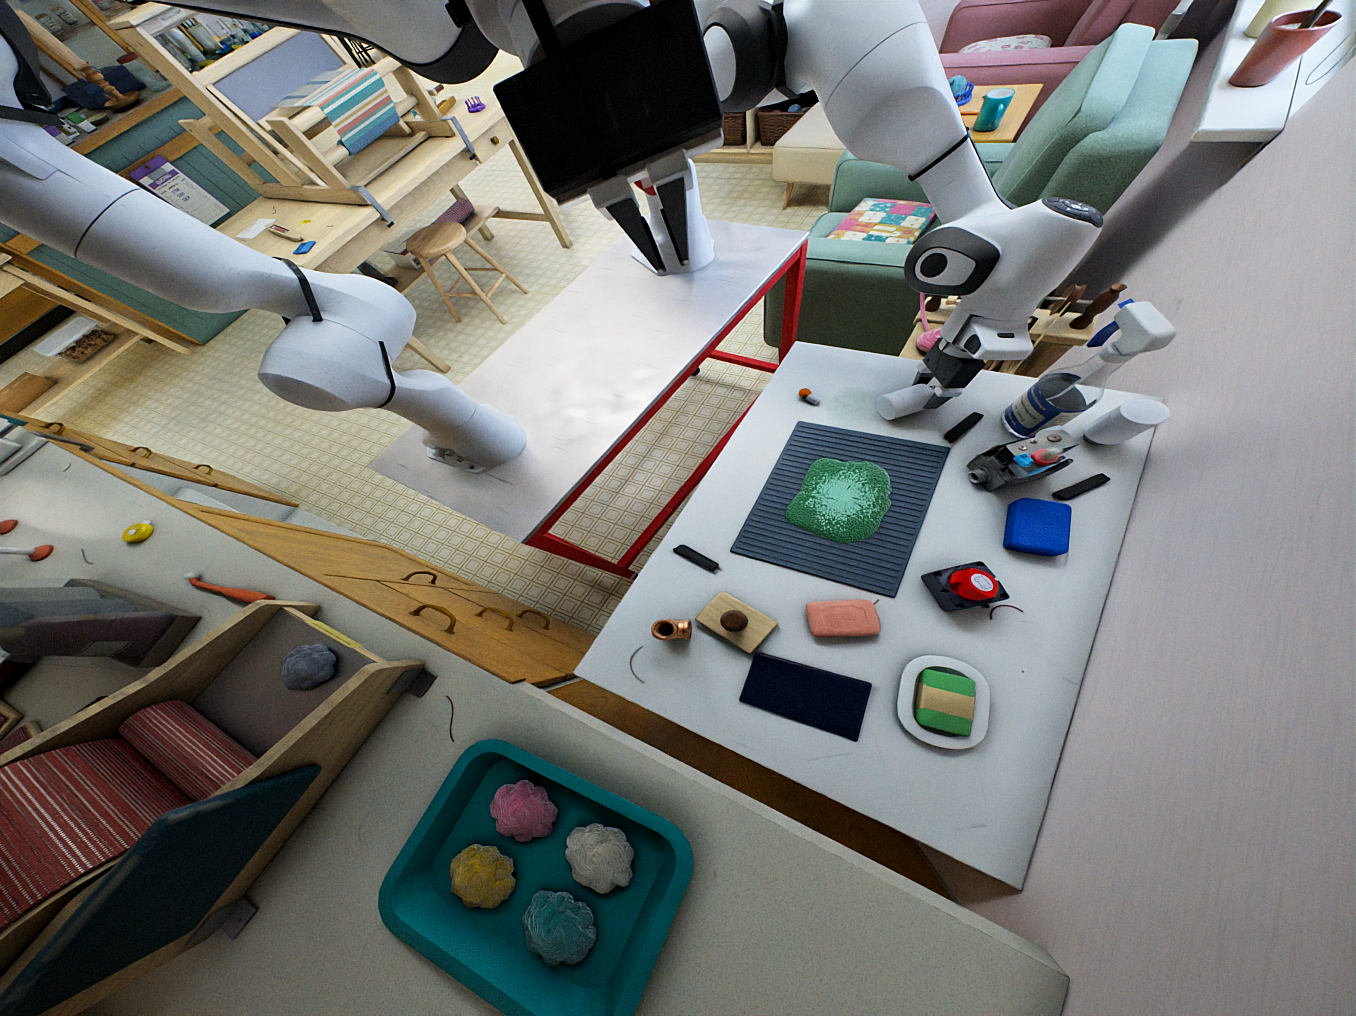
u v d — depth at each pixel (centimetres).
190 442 222.6
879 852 56.2
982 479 61.1
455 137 166.0
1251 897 28.2
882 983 37.2
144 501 82.8
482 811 48.3
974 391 70.1
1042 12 161.2
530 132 20.0
